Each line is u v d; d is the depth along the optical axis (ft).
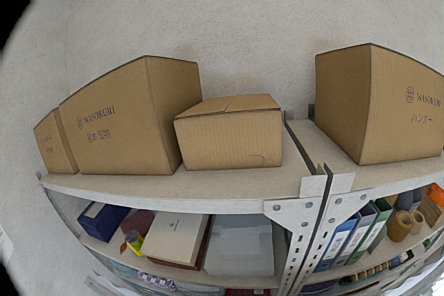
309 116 2.074
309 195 0.774
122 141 0.963
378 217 1.036
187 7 1.440
